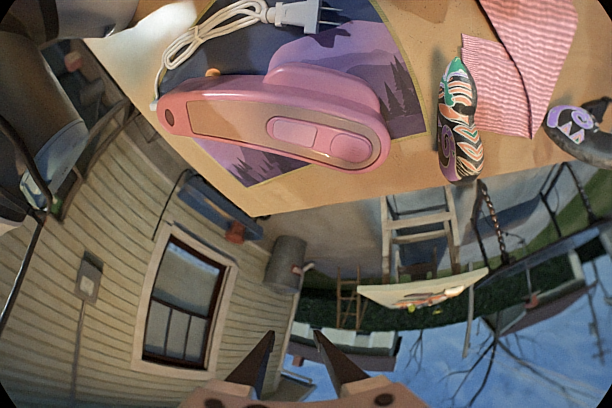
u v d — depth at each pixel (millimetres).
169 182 1362
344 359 69
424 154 157
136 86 113
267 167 221
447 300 3193
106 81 359
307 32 75
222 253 1832
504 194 847
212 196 1257
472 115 68
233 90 97
